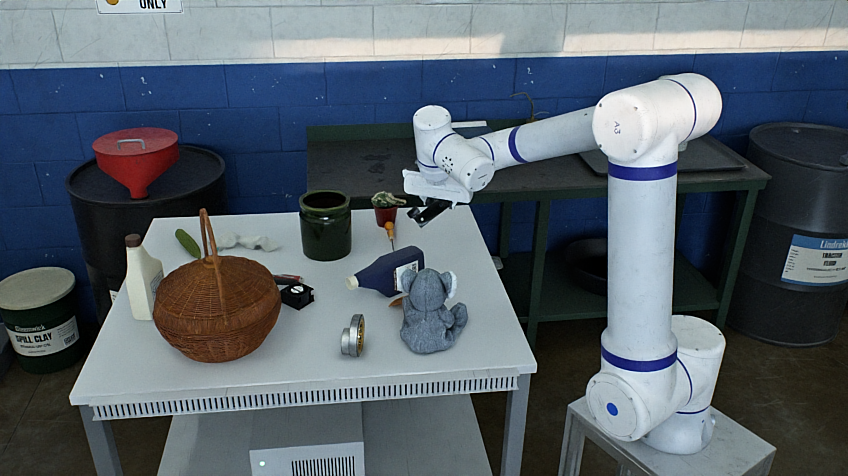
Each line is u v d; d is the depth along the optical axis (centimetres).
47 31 270.1
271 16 279.1
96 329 326.2
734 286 327.5
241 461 224.5
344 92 297.3
